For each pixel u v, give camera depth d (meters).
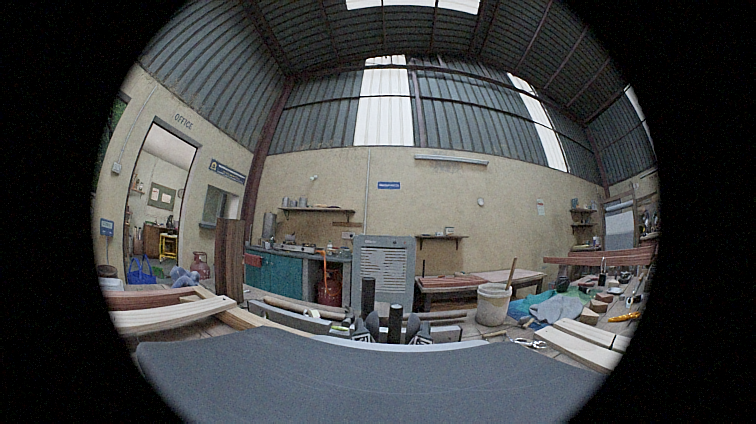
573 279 1.592
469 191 2.229
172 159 1.920
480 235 2.105
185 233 1.228
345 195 2.375
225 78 1.399
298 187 2.471
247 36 1.309
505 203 2.142
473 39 2.231
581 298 0.259
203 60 0.800
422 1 1.458
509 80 2.728
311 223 2.347
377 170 2.400
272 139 2.884
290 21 1.572
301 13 1.467
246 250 1.808
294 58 2.583
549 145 2.323
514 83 2.705
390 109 2.739
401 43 2.698
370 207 2.312
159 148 1.327
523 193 2.134
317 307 0.533
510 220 2.089
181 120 0.905
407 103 2.708
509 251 2.011
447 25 2.040
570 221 1.911
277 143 2.838
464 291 1.449
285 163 2.581
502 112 2.572
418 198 2.277
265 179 2.571
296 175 2.513
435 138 2.528
